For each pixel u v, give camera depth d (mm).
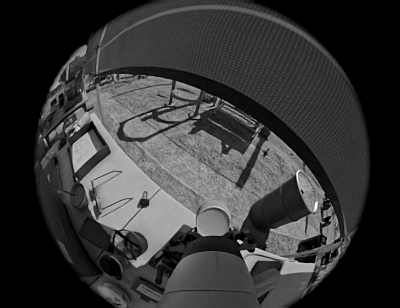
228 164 1610
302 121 115
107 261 103
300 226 1208
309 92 77
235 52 103
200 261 61
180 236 164
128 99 2092
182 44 123
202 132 1909
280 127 148
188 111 2270
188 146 1605
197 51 128
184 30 92
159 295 121
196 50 127
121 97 2109
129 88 2595
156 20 65
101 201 265
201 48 120
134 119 1665
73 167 257
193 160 1472
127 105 1908
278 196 866
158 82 3397
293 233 1103
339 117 53
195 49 126
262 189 1501
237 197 1306
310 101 85
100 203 259
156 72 200
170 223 317
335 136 75
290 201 702
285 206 744
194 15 56
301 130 125
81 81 509
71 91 281
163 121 1821
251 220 1138
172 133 1685
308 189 712
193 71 167
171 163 1346
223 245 90
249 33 63
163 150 1432
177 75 187
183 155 1477
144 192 353
